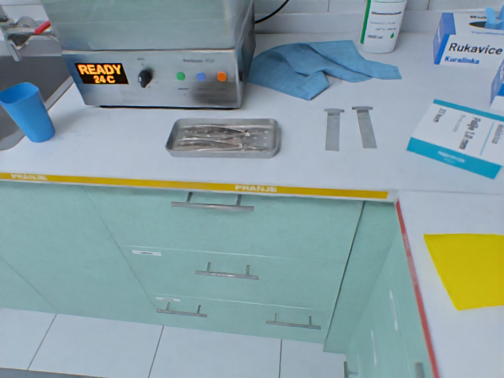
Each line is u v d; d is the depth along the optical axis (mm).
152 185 600
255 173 575
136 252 858
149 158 621
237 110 709
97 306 1163
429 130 575
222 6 551
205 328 1174
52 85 1034
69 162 628
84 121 719
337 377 1152
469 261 418
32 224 829
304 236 716
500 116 588
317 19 918
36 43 1025
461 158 537
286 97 730
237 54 621
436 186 527
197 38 594
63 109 758
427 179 539
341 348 1165
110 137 673
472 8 867
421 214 492
